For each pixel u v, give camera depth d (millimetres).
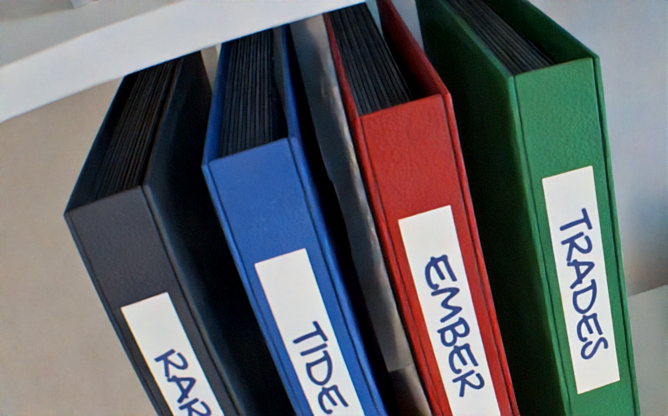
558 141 355
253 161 305
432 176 340
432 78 343
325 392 369
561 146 356
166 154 334
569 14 626
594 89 349
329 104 586
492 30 414
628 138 701
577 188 369
